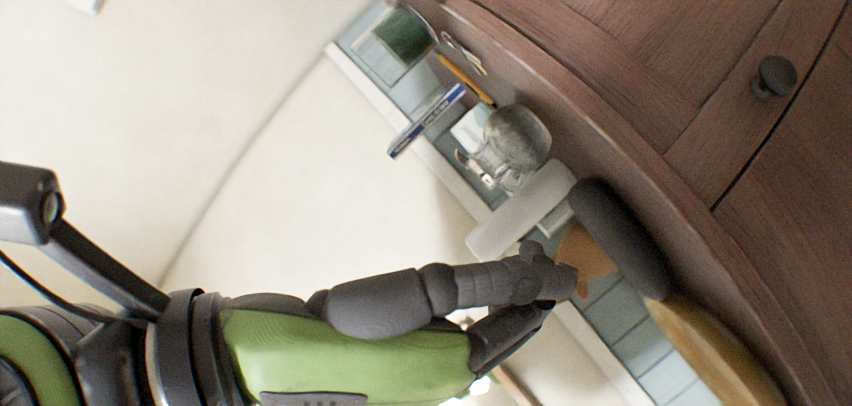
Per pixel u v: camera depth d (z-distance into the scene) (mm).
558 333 552
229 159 935
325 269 775
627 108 195
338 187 790
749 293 136
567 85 203
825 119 124
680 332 322
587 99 197
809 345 114
